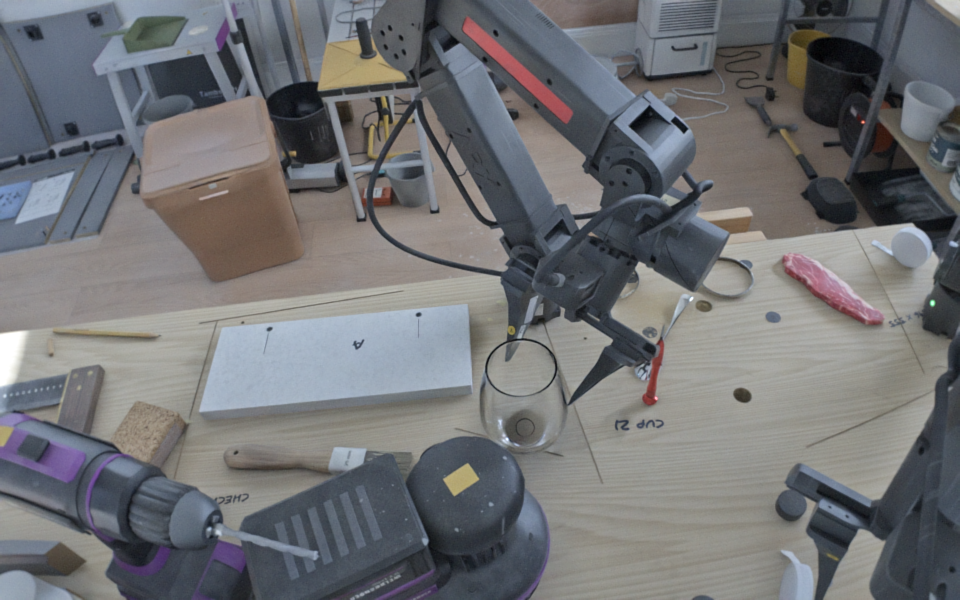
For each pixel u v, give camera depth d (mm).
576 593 562
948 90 2317
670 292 797
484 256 2099
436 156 2496
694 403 687
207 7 2445
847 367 707
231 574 532
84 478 393
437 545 465
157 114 2605
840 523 382
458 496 473
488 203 675
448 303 805
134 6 2510
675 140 521
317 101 2538
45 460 394
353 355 734
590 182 2334
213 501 403
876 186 2232
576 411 690
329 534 441
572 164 2414
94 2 2459
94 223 2306
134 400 728
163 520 381
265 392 706
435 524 464
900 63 2586
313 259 2132
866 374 699
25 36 2465
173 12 2564
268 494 642
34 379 754
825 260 821
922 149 1890
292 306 816
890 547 310
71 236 2276
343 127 2670
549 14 2790
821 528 389
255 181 1761
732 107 2617
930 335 729
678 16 2569
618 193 535
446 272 2057
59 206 2399
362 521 446
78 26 2476
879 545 568
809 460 635
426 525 466
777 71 2800
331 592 417
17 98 2582
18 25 2436
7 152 2722
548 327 770
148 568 510
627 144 510
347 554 431
